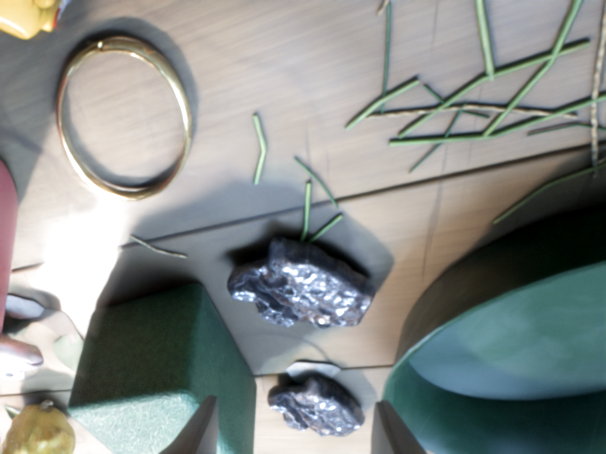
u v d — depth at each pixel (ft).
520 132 0.605
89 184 0.762
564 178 0.635
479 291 0.690
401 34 0.547
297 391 1.077
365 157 0.667
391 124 0.626
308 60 0.585
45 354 1.223
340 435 1.183
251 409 1.066
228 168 0.719
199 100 0.647
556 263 0.623
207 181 0.743
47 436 1.339
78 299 1.026
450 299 0.736
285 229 0.786
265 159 0.697
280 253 0.768
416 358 0.957
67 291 1.011
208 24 0.574
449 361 0.946
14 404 1.483
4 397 1.459
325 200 0.733
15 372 1.096
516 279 0.650
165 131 0.691
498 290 0.663
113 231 0.858
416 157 0.654
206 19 0.571
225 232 0.814
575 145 0.607
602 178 0.631
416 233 0.747
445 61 0.560
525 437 0.975
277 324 0.880
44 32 0.615
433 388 1.006
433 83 0.580
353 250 0.794
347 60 0.577
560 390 0.953
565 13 0.506
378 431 0.402
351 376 1.062
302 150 0.676
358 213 0.738
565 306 0.789
